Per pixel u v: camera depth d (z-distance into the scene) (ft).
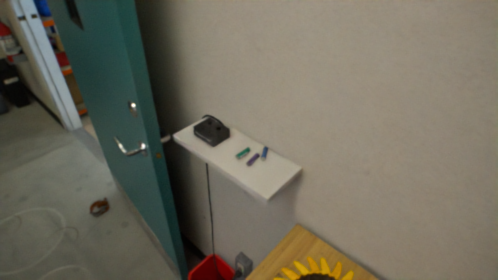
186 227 5.421
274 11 1.983
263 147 2.714
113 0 2.117
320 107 2.108
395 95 1.706
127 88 2.758
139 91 2.615
